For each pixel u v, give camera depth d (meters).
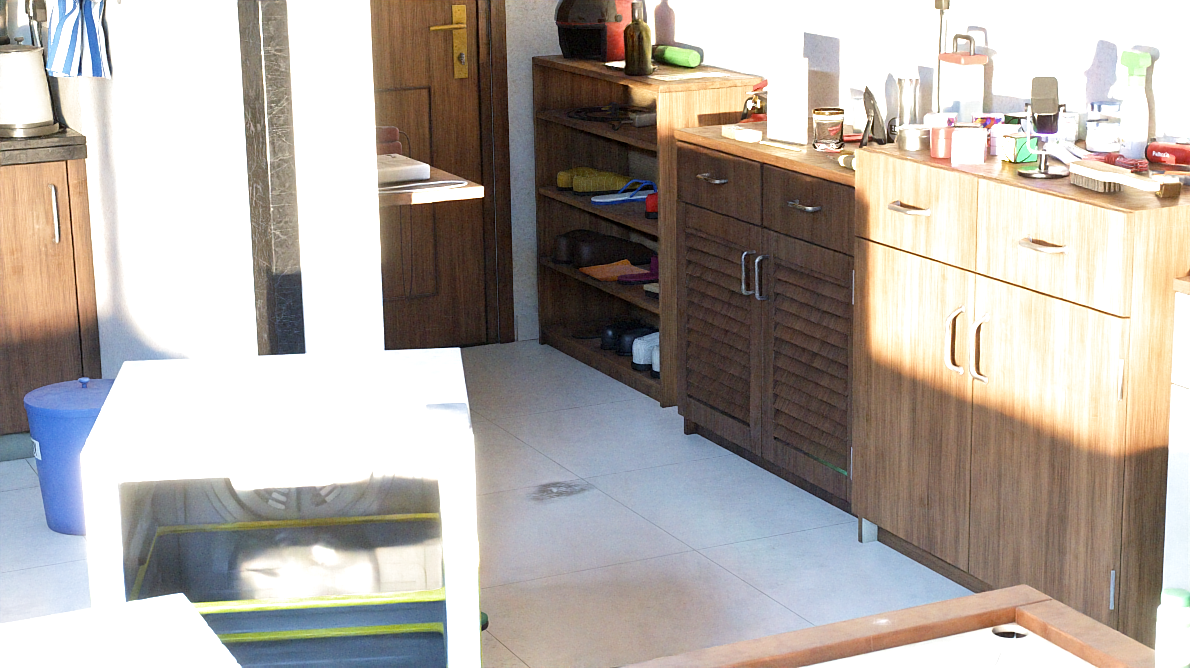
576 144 6.537
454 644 2.705
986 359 4.221
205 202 4.384
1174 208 3.825
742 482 5.225
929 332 4.393
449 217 6.507
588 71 6.077
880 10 5.278
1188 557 3.856
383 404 2.785
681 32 6.249
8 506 5.146
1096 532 3.967
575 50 6.401
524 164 6.571
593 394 6.047
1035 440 4.105
